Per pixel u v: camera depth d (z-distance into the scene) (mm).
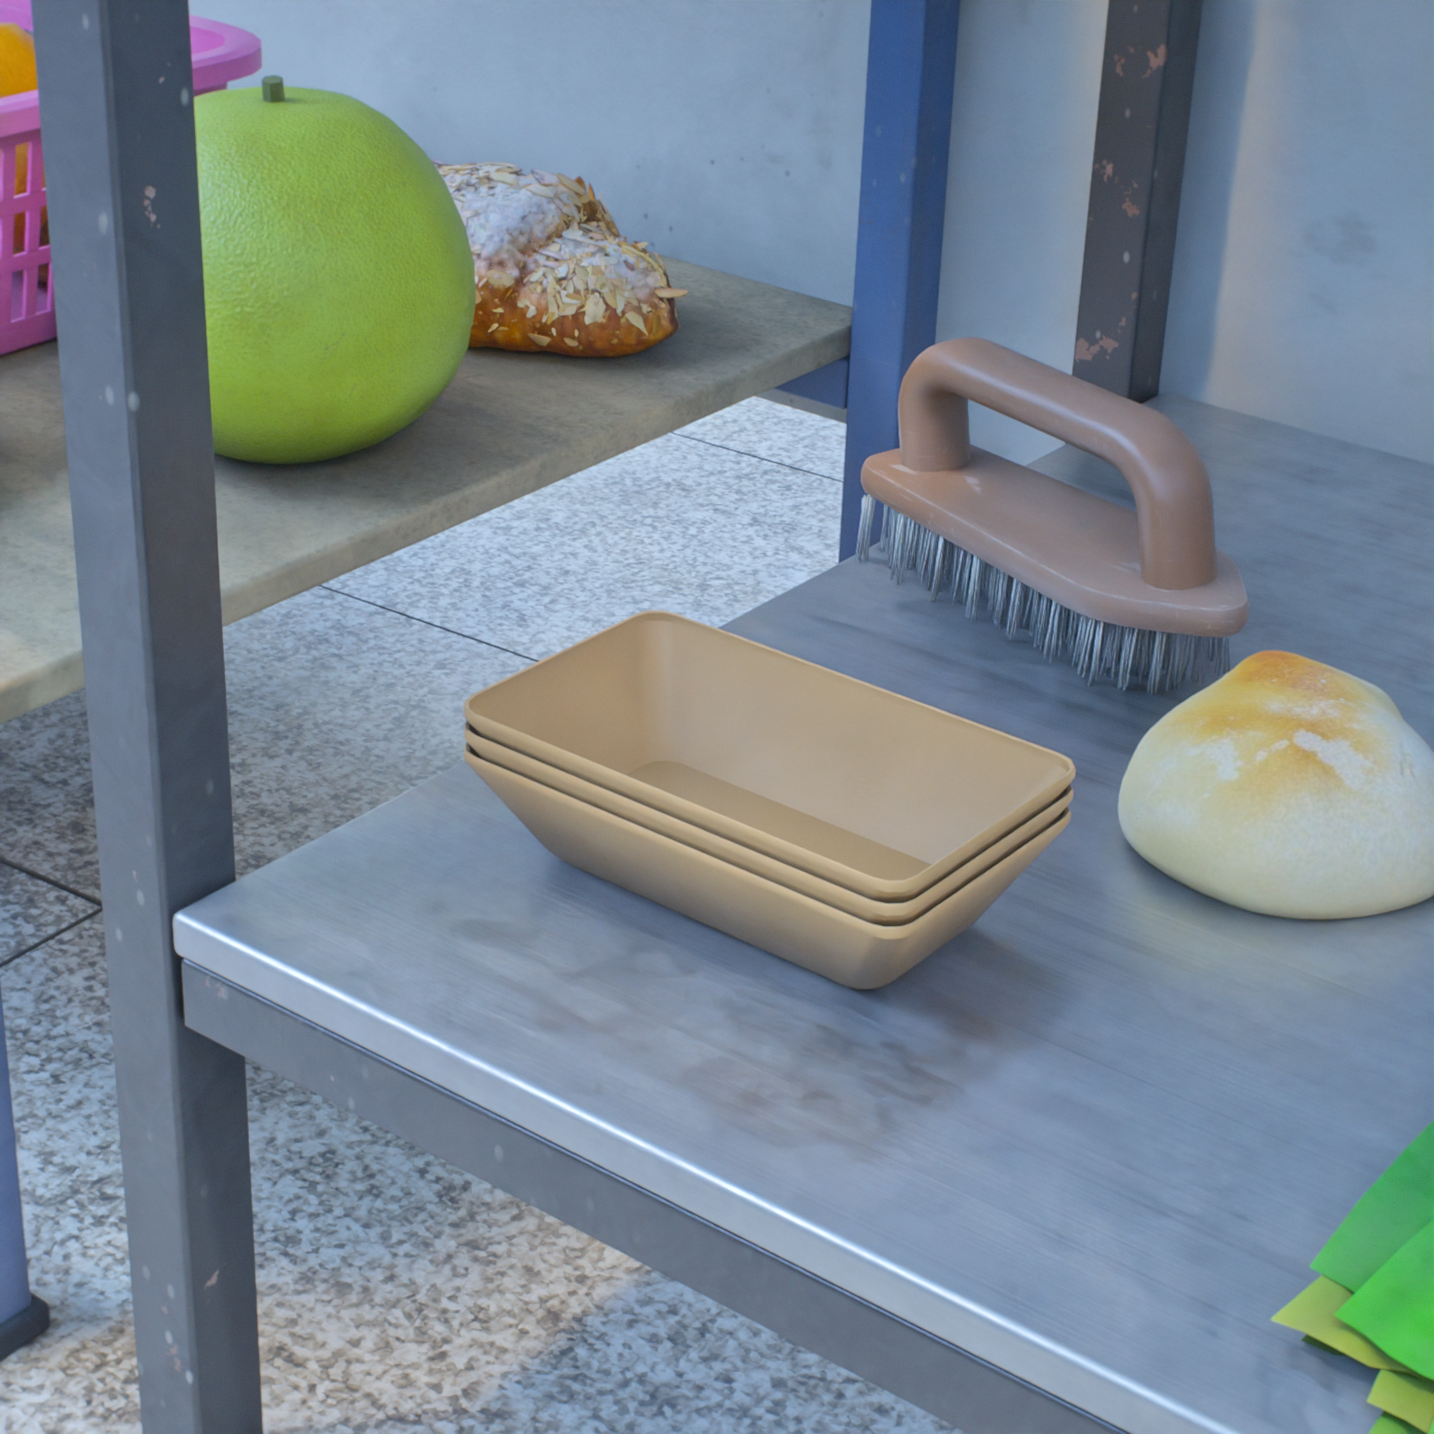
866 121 1158
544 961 739
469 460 1052
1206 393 1157
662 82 1276
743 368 1153
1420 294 1083
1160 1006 730
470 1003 720
